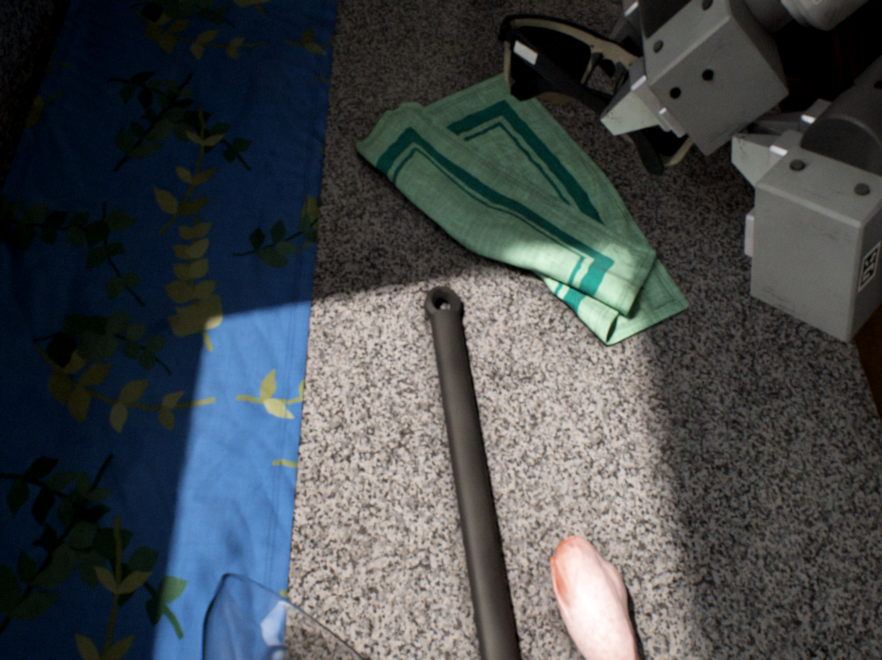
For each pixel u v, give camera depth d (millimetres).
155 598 459
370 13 735
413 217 615
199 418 518
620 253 605
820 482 521
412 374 544
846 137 395
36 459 497
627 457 522
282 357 544
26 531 474
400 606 465
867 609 480
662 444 528
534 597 473
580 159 654
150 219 598
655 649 461
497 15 744
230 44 701
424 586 472
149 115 652
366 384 538
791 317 587
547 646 459
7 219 590
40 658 439
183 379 531
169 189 614
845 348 576
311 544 481
